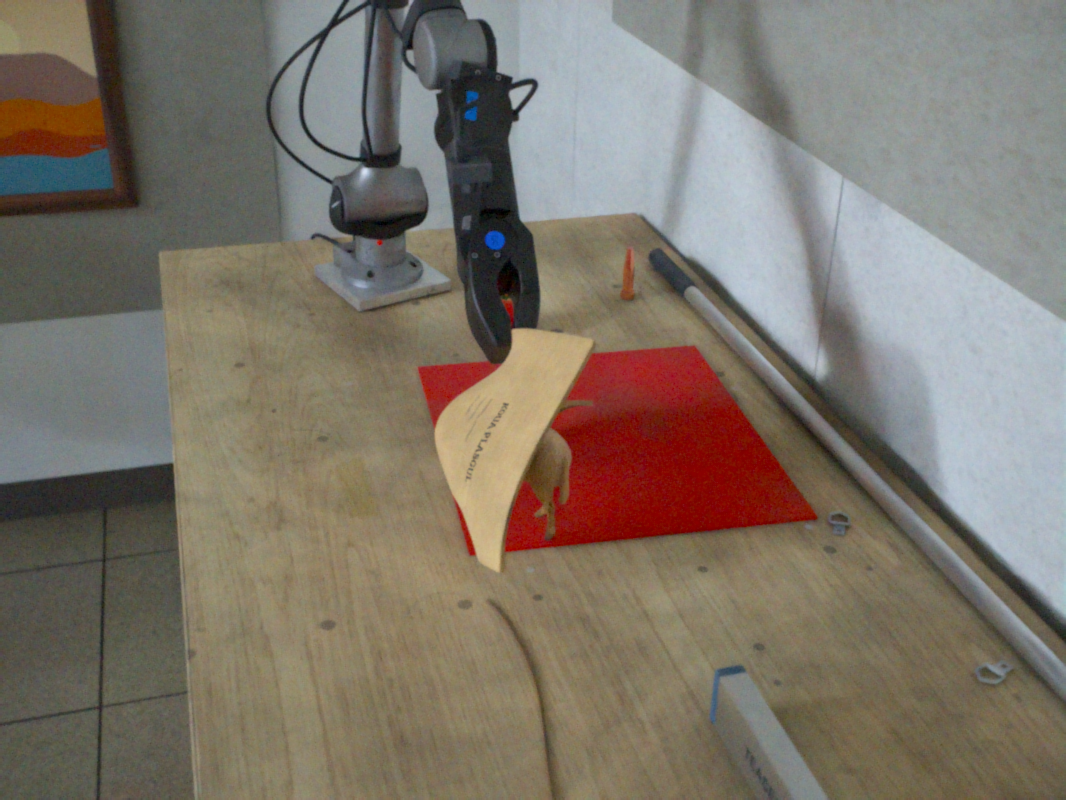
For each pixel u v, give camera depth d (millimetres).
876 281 1294
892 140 1216
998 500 1137
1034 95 1011
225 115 2387
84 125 2319
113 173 2365
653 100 1832
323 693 982
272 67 2380
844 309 1364
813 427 1330
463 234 1196
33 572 2513
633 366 1469
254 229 2506
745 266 1593
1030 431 1082
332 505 1211
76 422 2608
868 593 1105
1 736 2120
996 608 1060
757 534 1181
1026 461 1092
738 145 1573
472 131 1219
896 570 1135
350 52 2406
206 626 1050
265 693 981
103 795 2010
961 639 1053
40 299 2457
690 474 1264
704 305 1584
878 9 1214
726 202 1627
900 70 1189
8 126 2285
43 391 2558
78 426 2613
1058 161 993
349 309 1601
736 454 1299
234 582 1103
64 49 2250
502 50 2483
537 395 1084
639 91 1882
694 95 1687
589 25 2067
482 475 1078
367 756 924
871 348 1319
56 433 2608
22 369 2524
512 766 918
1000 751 942
